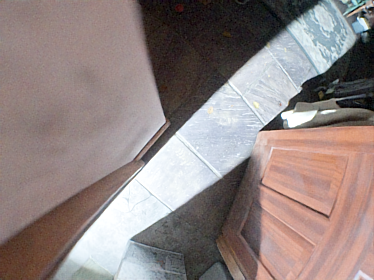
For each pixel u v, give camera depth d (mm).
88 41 75
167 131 1062
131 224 1051
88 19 60
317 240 416
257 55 1153
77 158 191
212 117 1115
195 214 1140
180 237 1130
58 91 82
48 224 158
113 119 224
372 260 182
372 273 160
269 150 959
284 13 1180
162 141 1060
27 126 68
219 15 1067
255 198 922
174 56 1032
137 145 634
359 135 373
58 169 152
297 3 1217
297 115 810
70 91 95
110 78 136
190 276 1175
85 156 215
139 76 192
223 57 1101
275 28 1179
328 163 502
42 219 152
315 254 393
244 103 1155
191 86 1072
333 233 365
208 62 1085
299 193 610
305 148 658
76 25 56
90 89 119
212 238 1183
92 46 82
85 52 80
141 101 279
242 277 709
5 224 69
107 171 453
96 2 54
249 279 675
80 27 60
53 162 131
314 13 1283
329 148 511
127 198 1036
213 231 1180
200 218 1150
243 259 766
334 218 387
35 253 102
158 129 866
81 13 52
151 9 957
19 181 81
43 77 60
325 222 418
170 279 802
